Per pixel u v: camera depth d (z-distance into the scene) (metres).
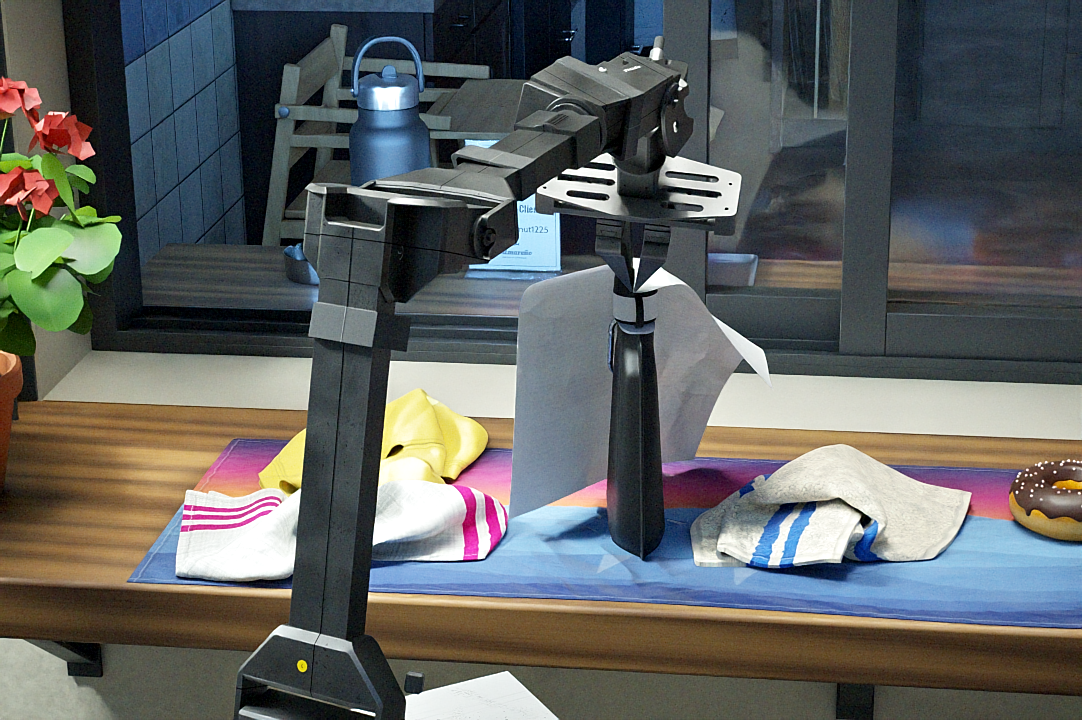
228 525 1.847
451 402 2.138
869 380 2.180
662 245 1.644
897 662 1.686
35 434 2.074
